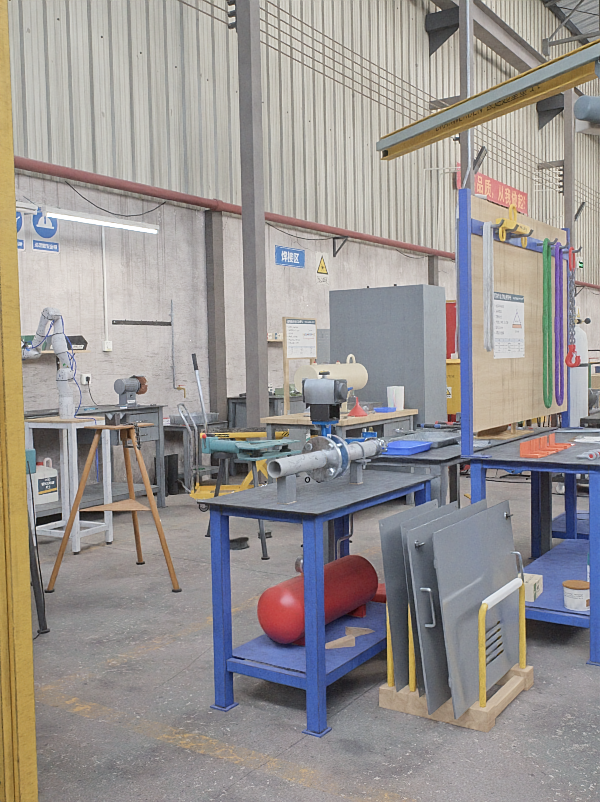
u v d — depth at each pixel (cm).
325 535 388.3
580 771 249.6
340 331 733.0
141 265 776.0
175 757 263.6
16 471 180.4
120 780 250.0
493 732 276.1
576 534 477.1
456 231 863.3
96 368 731.5
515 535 568.9
